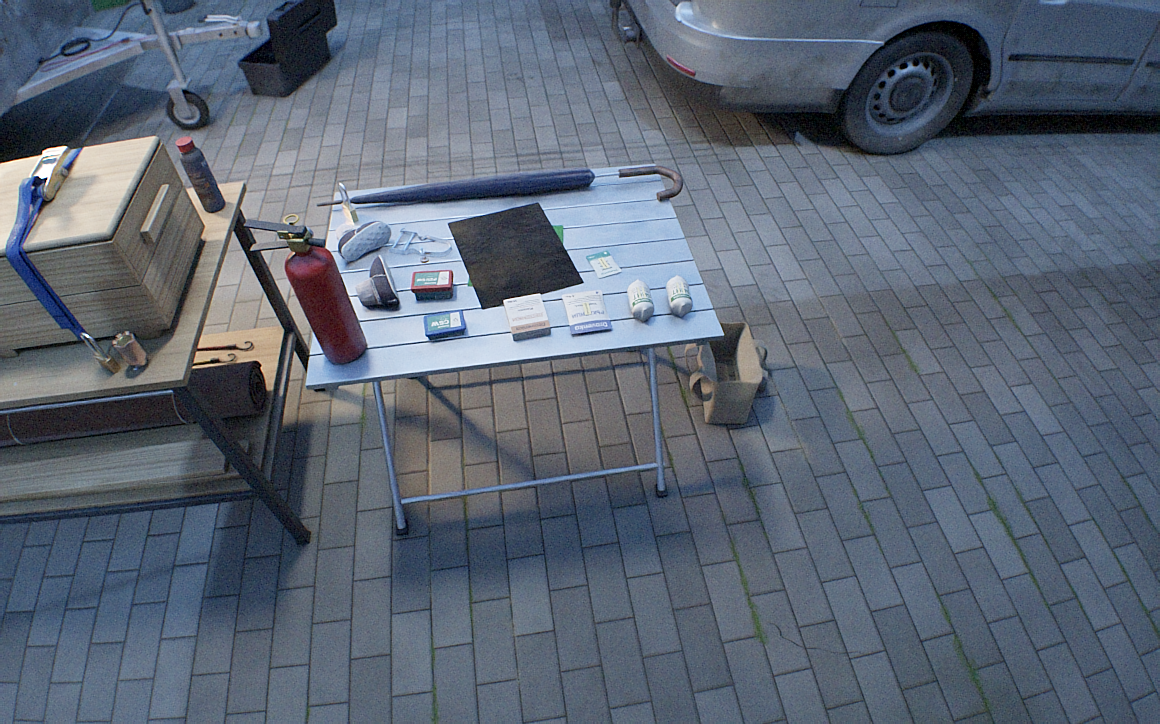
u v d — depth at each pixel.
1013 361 2.122
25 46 2.465
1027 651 1.499
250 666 1.459
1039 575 1.629
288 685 1.436
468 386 2.019
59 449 1.491
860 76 2.576
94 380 1.070
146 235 1.054
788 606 1.587
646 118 3.082
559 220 1.464
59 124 3.097
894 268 2.414
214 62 3.495
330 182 2.713
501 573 1.633
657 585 1.619
